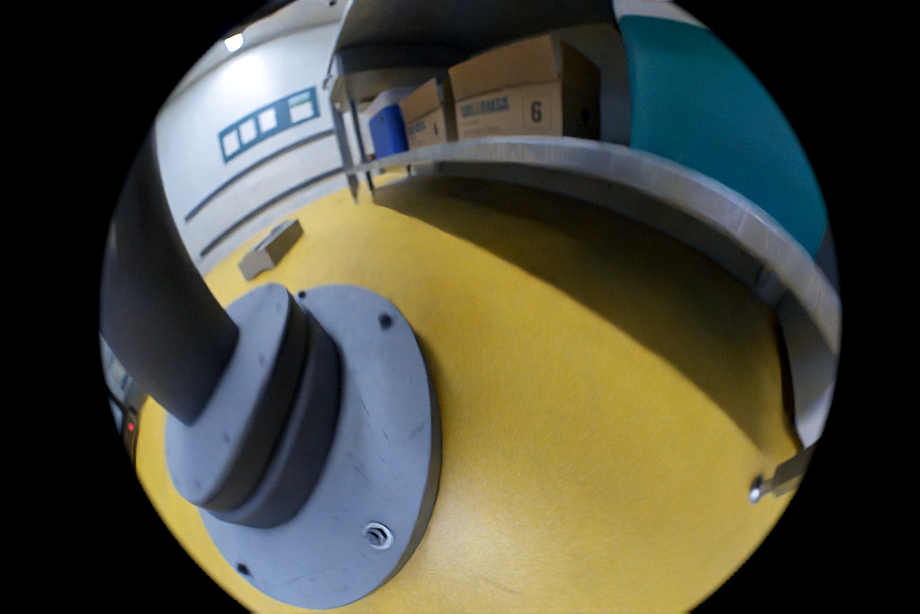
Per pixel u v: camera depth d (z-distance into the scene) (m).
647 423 0.173
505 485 0.160
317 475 0.125
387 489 0.128
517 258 0.438
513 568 0.093
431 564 0.100
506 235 0.524
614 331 0.276
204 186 0.895
